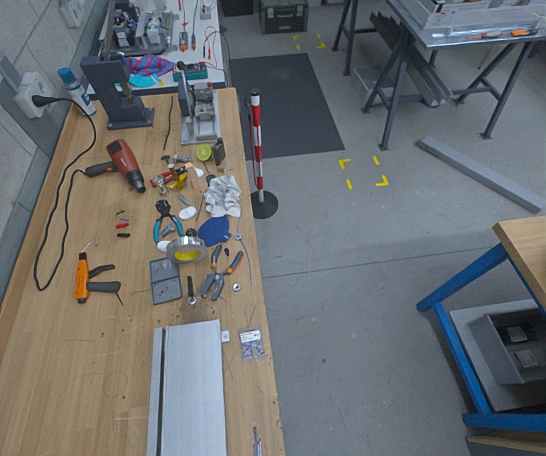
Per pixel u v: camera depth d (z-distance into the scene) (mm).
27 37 1109
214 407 699
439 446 1413
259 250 1986
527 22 1802
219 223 1005
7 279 882
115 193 1100
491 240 2007
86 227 1022
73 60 1415
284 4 3304
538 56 3213
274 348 1656
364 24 3640
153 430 673
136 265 943
